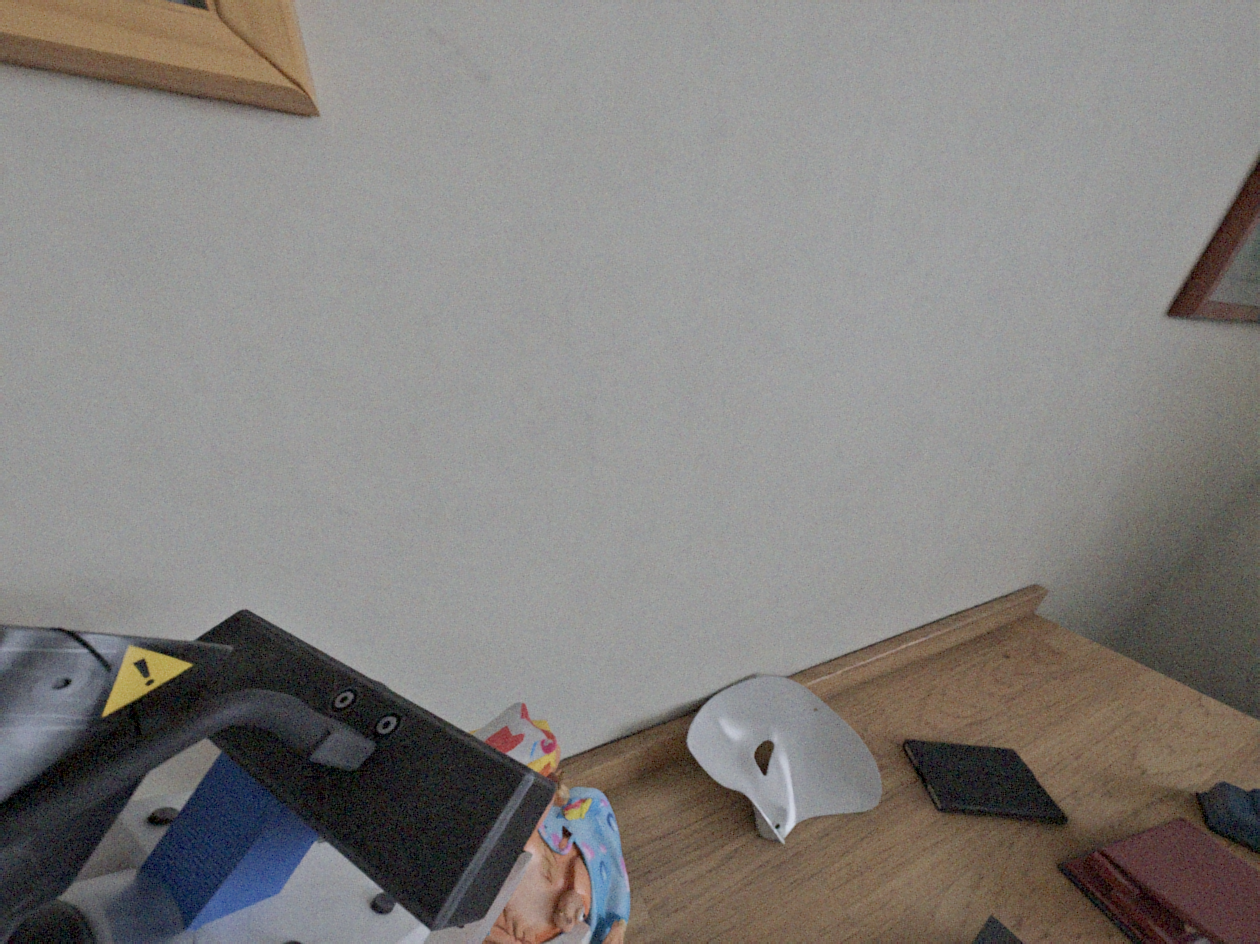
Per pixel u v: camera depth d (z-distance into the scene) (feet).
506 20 0.496
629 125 0.590
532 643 0.969
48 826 0.197
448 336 0.621
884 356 0.990
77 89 0.404
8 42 0.352
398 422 0.647
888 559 1.440
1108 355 1.393
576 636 1.015
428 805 0.293
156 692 0.257
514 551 0.836
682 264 0.707
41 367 0.477
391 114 0.494
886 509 1.293
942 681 1.716
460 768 0.311
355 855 0.273
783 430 0.972
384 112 0.491
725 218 0.700
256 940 0.290
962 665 1.801
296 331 0.550
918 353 1.031
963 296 1.002
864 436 1.094
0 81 0.387
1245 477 2.838
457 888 0.255
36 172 0.417
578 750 1.237
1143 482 2.091
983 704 1.613
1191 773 1.374
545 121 0.552
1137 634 3.645
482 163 0.546
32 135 0.406
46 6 0.347
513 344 0.661
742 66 0.610
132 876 0.299
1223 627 3.217
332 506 0.665
